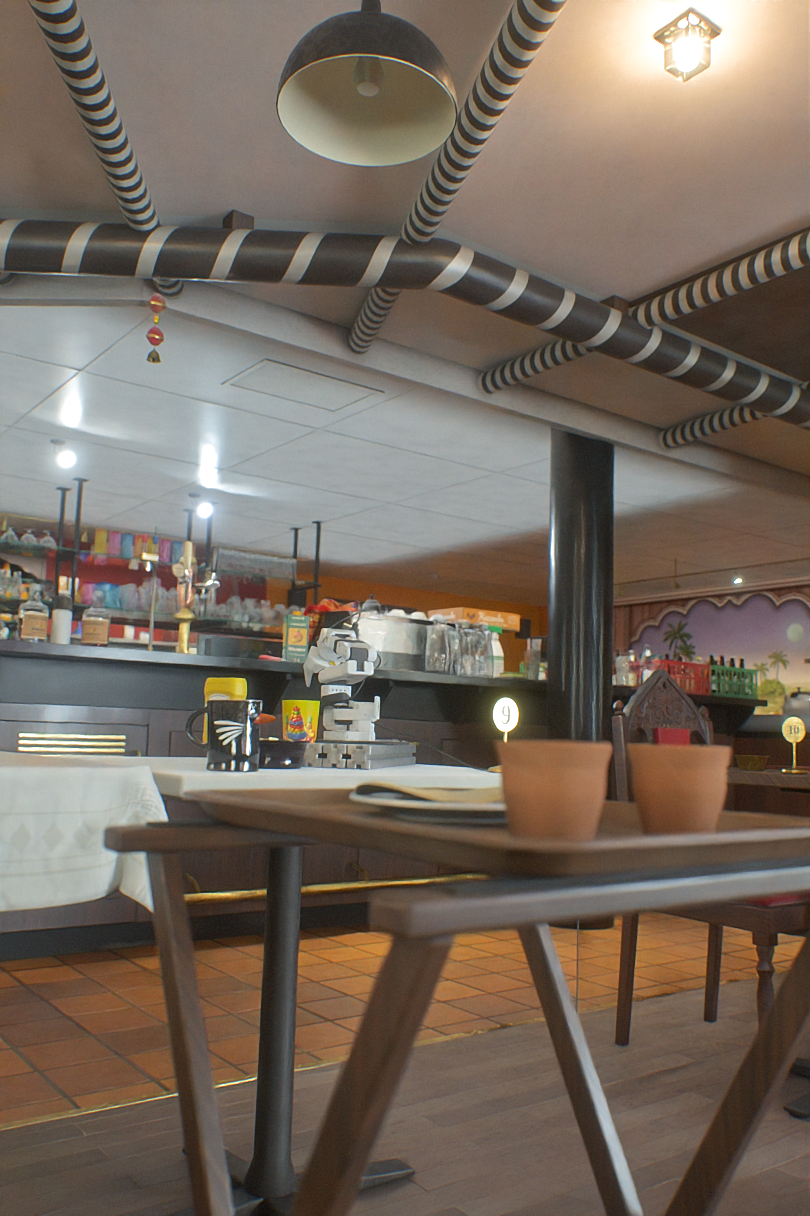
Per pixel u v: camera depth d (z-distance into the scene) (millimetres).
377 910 503
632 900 581
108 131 2401
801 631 8711
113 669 3691
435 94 1890
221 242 2876
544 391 4347
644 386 4259
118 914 3632
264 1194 1653
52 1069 2364
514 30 2029
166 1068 2393
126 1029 2696
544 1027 2832
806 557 7957
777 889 667
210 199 2867
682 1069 2504
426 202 2688
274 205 2889
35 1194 1730
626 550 7900
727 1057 2611
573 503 4573
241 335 3520
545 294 3130
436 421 4819
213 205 2899
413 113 1943
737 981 3455
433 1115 2148
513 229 2982
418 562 8740
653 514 6631
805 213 2842
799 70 2244
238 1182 1724
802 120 2422
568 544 4560
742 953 3932
